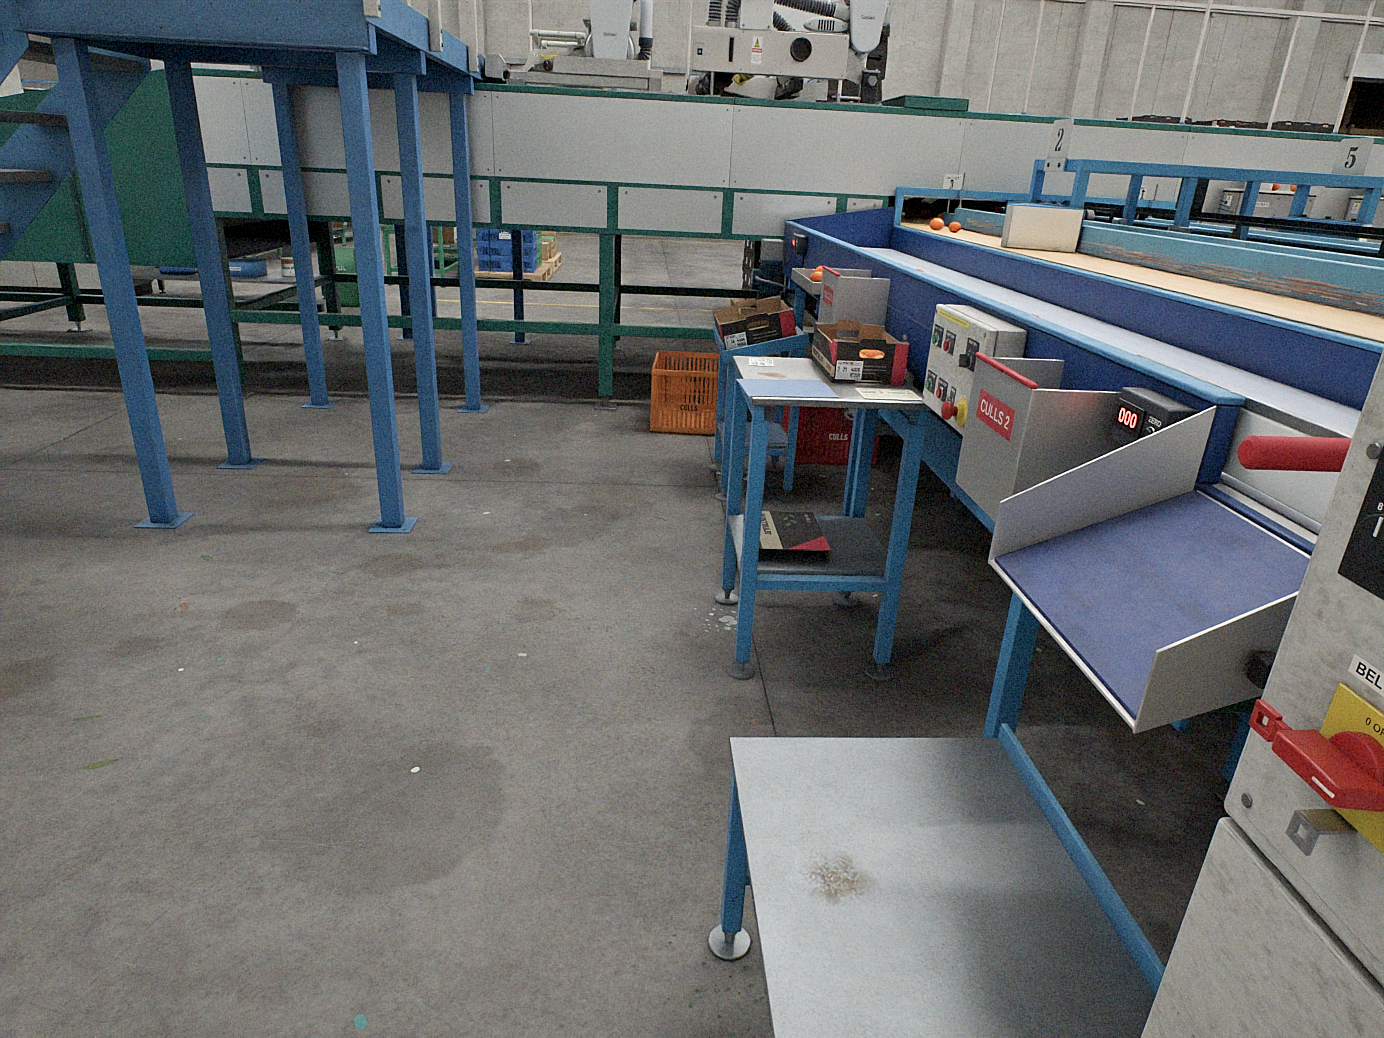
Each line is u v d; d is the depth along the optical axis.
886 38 7.162
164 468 3.150
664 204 4.573
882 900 1.129
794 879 1.156
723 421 3.990
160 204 4.424
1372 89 21.940
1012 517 1.159
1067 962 1.051
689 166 4.505
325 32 2.577
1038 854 1.220
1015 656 1.822
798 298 4.421
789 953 1.045
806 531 2.518
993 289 3.086
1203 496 1.130
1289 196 4.576
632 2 4.311
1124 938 1.082
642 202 4.563
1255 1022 0.585
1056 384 1.533
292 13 2.553
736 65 4.414
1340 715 0.515
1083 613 1.001
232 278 7.549
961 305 1.970
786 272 4.488
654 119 4.409
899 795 1.323
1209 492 1.137
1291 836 0.522
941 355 1.929
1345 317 1.882
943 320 1.921
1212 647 0.797
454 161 4.315
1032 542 1.175
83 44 2.632
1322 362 1.684
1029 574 1.109
